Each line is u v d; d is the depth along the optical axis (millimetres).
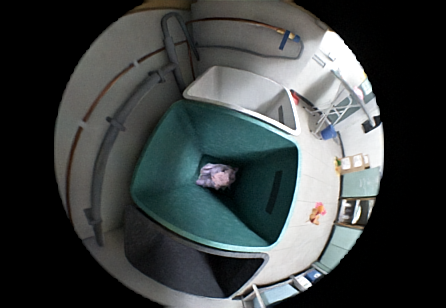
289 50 131
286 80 266
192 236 114
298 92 1003
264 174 327
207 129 314
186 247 255
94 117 72
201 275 109
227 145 382
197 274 111
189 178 551
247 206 338
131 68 102
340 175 591
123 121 149
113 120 114
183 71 346
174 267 113
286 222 122
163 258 134
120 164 204
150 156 185
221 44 216
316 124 907
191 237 113
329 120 697
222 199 450
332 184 572
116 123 126
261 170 366
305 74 640
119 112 129
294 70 198
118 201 183
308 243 323
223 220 216
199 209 242
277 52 168
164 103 351
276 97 356
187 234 115
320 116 1021
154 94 267
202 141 449
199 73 430
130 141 237
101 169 97
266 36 123
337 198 473
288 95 269
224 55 270
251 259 118
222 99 519
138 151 292
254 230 181
